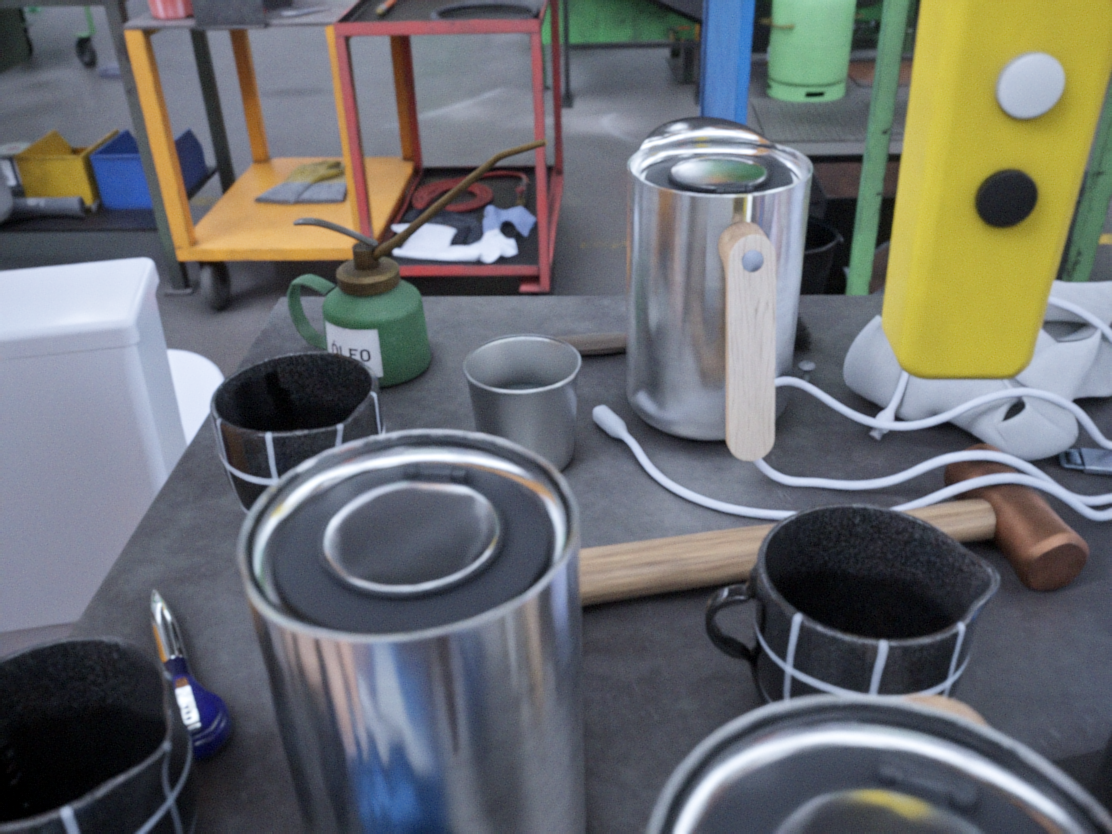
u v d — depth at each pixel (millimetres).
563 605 359
